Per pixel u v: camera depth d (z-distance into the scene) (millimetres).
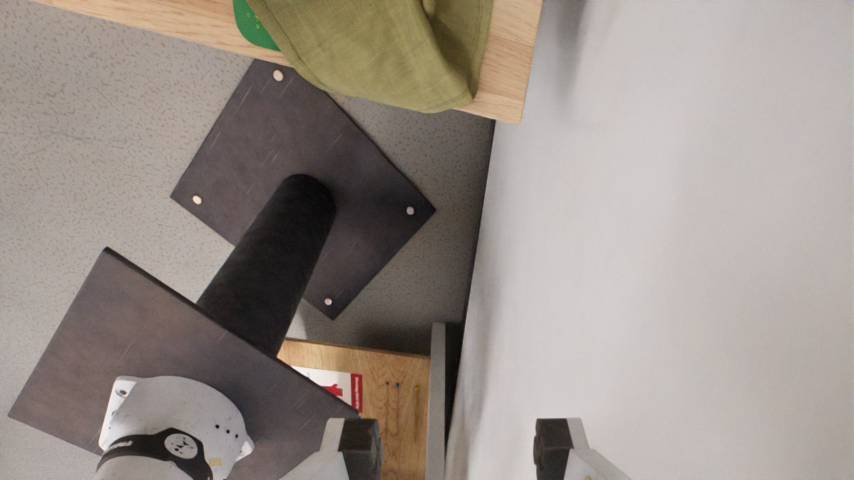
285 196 1158
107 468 580
